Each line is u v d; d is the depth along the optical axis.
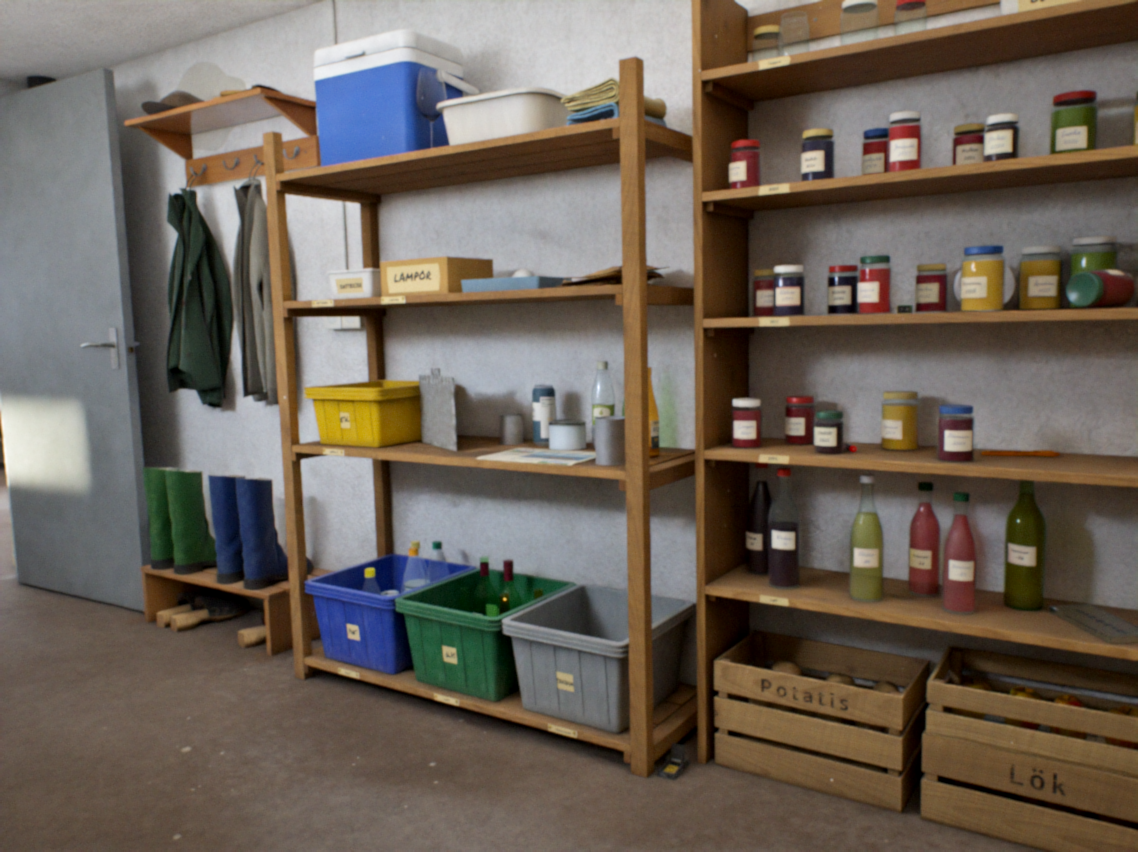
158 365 3.716
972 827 1.878
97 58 3.558
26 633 3.294
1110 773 1.732
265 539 3.046
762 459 2.035
